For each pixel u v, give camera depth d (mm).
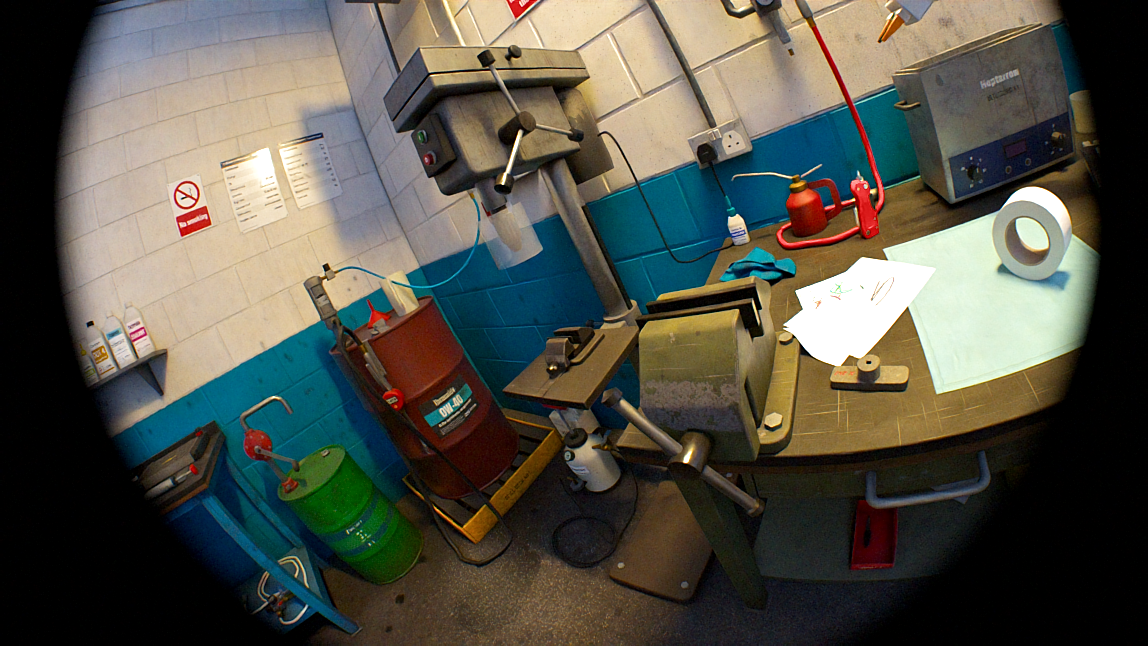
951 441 144
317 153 1674
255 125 1398
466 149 604
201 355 920
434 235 1790
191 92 1093
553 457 1462
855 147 670
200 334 949
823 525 492
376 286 1768
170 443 626
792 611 385
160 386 698
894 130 600
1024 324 155
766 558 490
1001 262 237
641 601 602
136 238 779
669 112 914
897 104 494
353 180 1825
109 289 610
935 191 483
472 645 512
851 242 533
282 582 463
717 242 958
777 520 580
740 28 735
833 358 325
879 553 331
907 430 182
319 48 1783
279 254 1387
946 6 423
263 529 769
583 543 903
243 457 886
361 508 892
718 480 231
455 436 1227
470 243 1617
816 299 449
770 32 699
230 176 1245
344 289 1618
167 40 952
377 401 1144
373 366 1089
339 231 1685
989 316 201
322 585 637
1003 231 217
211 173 1163
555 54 863
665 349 297
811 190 652
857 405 245
